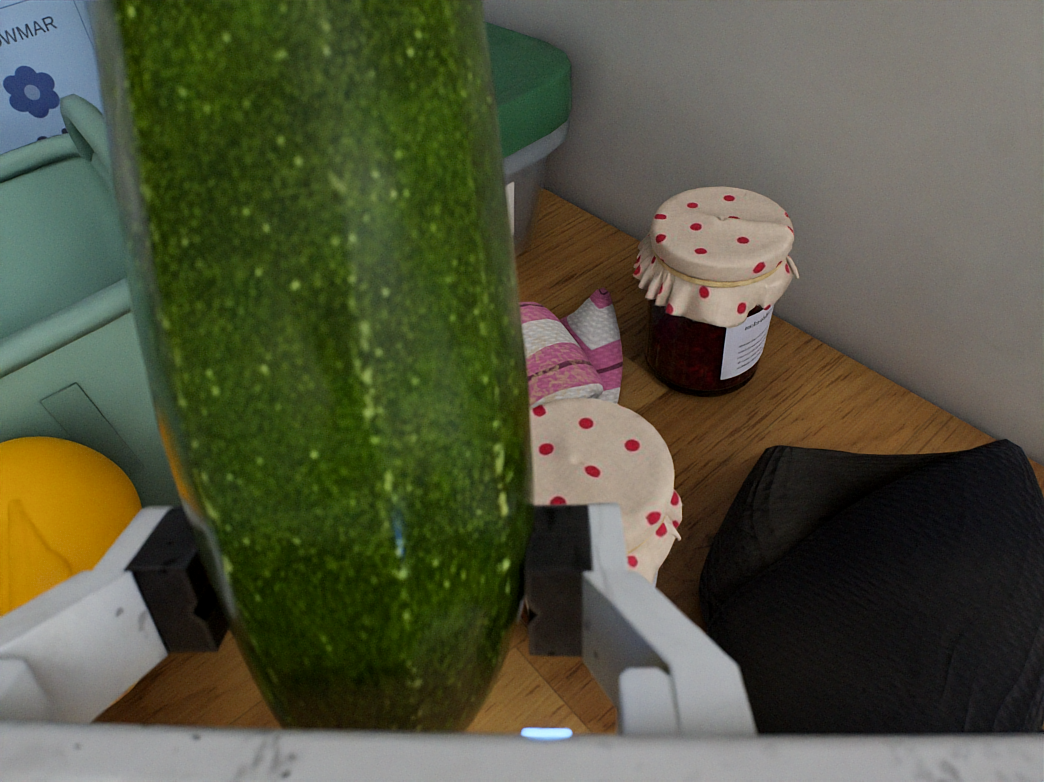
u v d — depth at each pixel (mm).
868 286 283
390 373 76
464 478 84
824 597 181
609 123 351
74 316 210
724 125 297
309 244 71
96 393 230
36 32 299
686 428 288
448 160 78
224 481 79
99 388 229
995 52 205
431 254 77
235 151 69
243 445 77
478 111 82
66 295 331
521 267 370
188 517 90
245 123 69
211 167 70
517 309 94
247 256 71
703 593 221
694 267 247
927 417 281
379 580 82
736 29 268
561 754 64
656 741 65
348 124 70
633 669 80
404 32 73
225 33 67
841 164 264
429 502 82
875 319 289
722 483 269
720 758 62
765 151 287
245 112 69
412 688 90
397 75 73
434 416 80
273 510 79
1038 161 211
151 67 69
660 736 66
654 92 317
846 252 283
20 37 296
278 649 87
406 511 81
